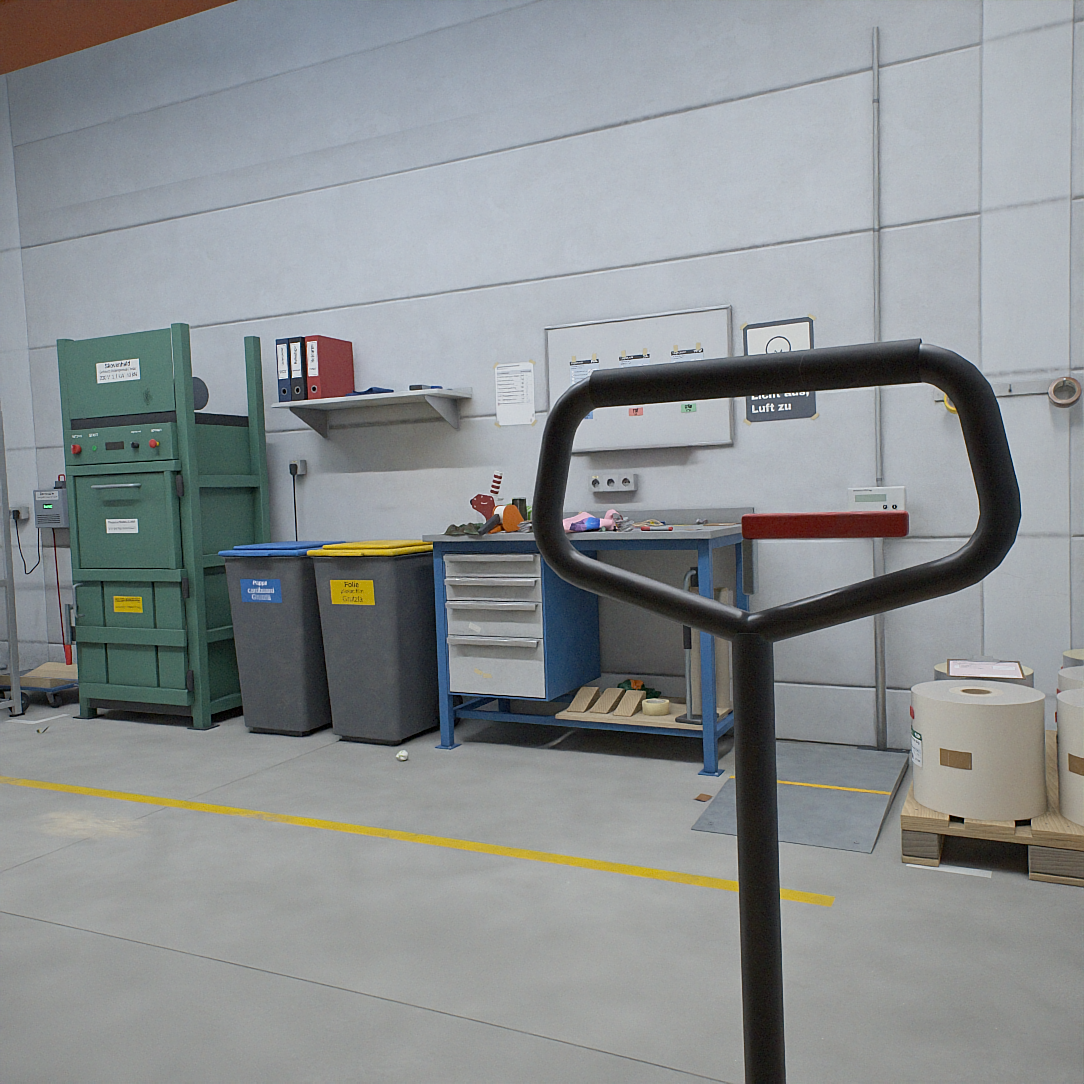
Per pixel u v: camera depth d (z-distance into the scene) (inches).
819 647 165.78
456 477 195.31
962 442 154.04
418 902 107.37
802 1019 81.77
